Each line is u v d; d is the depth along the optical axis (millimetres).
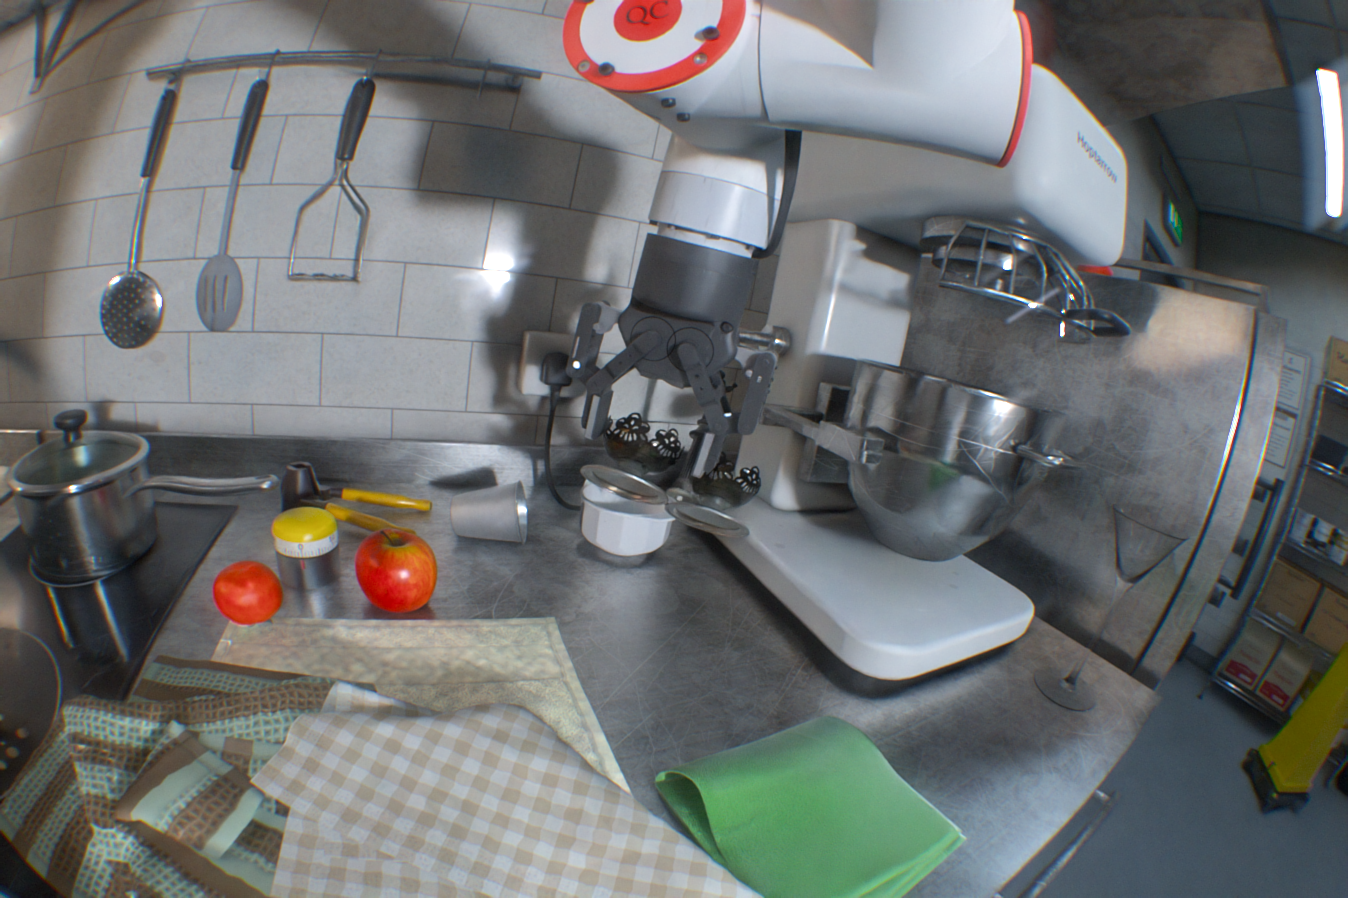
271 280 502
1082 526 509
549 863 193
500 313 643
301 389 566
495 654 359
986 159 161
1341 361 834
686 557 583
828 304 547
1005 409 353
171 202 395
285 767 182
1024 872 815
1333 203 587
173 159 372
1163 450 411
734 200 273
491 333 648
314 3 365
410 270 576
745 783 250
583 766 247
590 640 405
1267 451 1460
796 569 484
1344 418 956
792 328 595
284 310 523
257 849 136
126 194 353
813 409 570
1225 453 336
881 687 387
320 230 508
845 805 246
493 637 378
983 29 106
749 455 674
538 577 487
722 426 351
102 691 176
